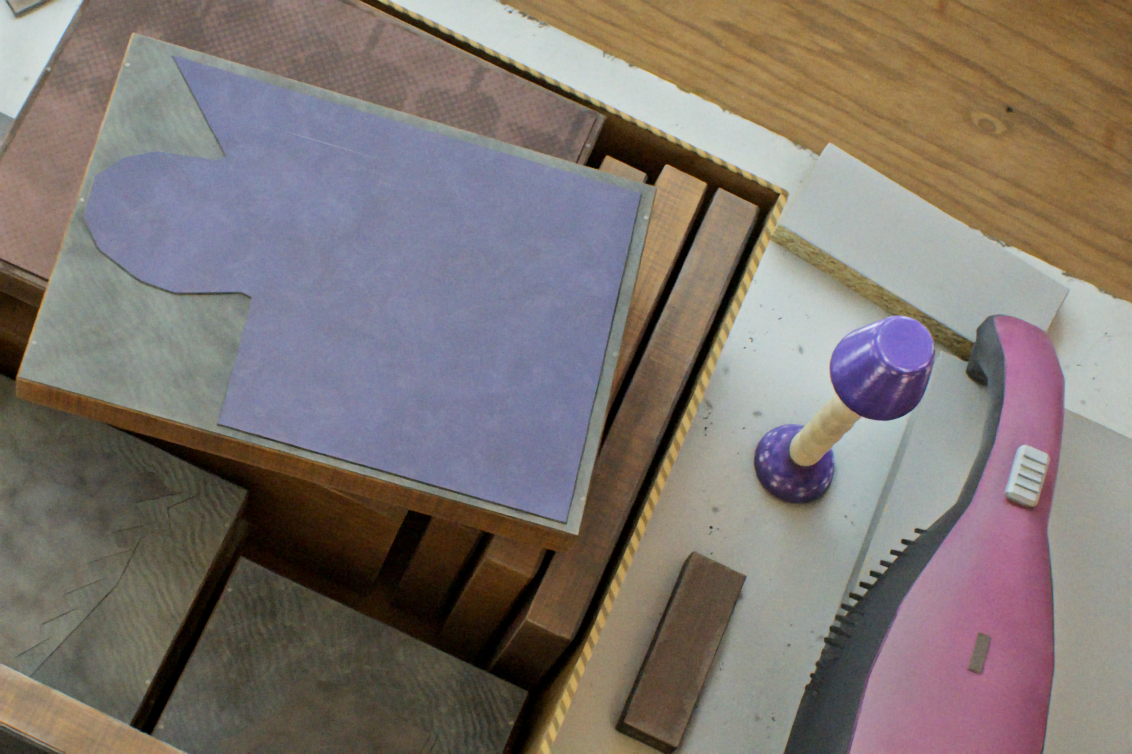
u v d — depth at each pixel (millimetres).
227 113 998
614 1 2173
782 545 1192
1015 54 2227
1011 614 1047
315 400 958
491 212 1002
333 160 999
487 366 976
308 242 983
